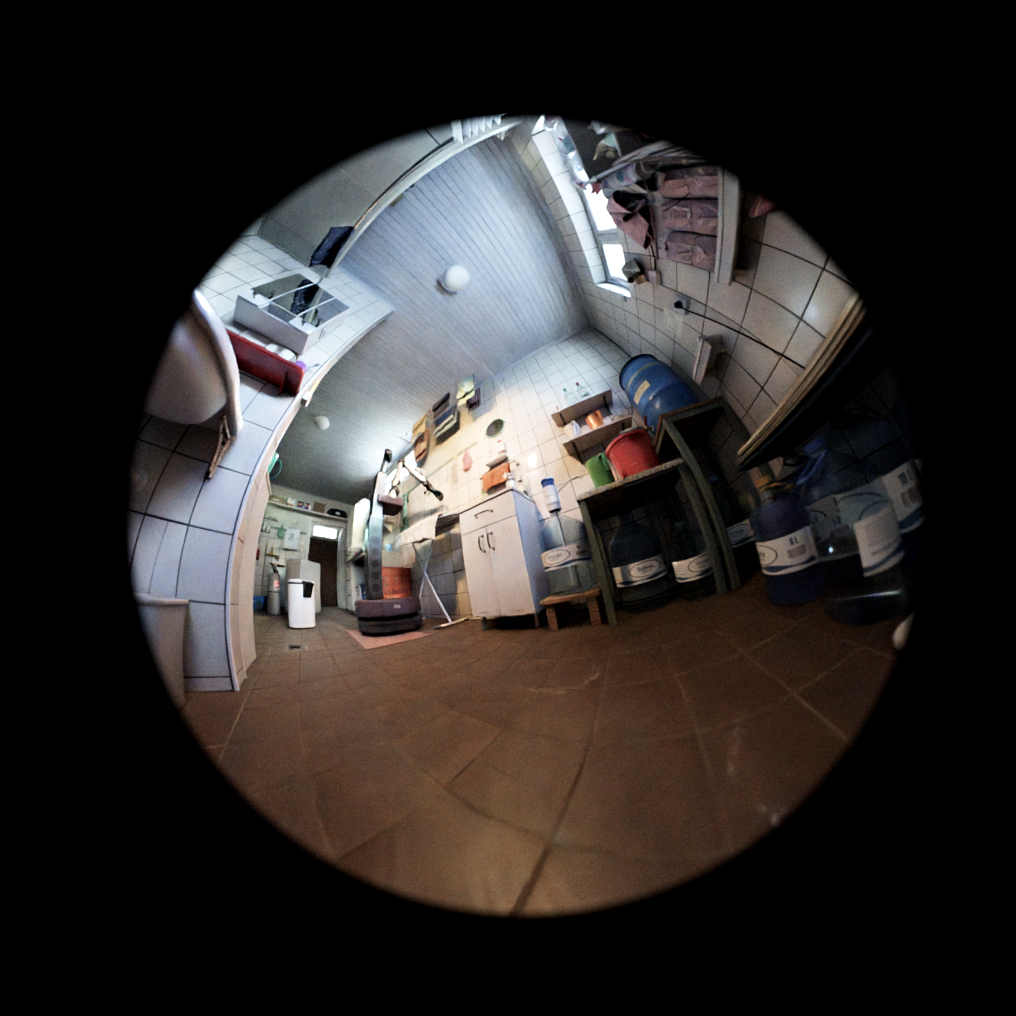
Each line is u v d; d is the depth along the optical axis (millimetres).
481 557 1101
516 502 1098
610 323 1103
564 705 252
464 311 1148
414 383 1775
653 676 249
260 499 311
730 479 698
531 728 201
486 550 1093
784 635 107
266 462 277
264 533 1570
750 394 342
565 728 188
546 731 188
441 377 1831
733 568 428
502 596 981
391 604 974
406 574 1873
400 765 92
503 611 959
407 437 2578
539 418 1527
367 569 1056
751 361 253
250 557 251
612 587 968
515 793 75
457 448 2002
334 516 3082
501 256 682
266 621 610
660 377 695
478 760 131
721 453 709
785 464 244
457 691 342
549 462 1390
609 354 1313
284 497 2094
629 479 698
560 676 372
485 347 1609
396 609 989
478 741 172
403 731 169
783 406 139
